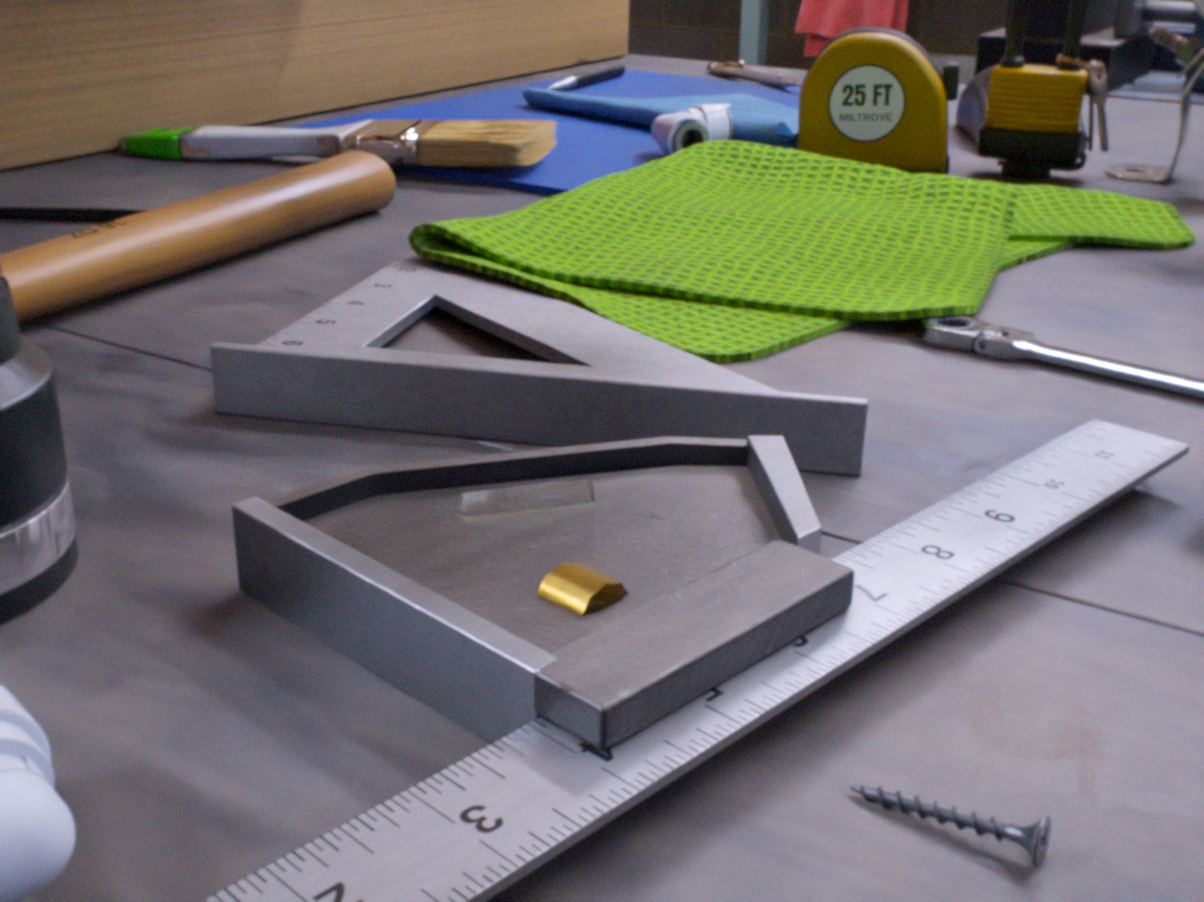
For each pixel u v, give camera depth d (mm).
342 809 229
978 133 713
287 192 556
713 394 358
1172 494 351
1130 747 249
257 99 808
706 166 643
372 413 380
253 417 389
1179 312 497
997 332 452
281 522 282
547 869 216
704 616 249
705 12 4143
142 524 325
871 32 702
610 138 776
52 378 290
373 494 311
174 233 499
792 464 314
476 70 975
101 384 411
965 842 224
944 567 287
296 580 279
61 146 705
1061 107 692
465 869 199
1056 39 1027
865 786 237
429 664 253
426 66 929
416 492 313
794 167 637
